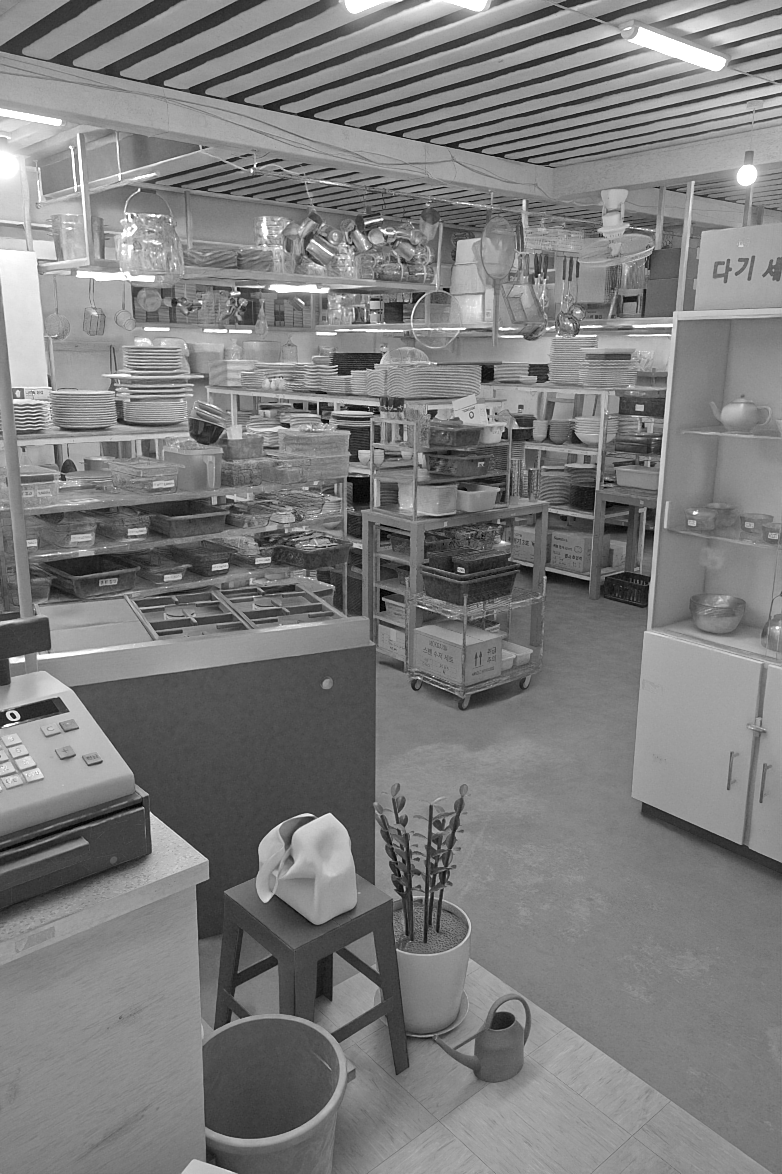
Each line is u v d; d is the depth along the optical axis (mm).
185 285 9310
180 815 2566
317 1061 1877
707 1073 2228
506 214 7614
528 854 3156
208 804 2594
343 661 2674
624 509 6567
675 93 4089
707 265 2925
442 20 3246
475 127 4719
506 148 5136
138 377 3940
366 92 4154
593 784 3669
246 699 2571
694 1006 2448
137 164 4956
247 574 3835
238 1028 1887
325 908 2017
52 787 1323
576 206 6039
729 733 3060
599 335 8439
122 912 1321
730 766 3027
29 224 5649
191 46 3480
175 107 4069
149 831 1396
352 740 2747
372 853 2870
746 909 2871
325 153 4588
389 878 3005
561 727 4217
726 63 3543
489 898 2903
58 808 1312
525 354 9768
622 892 2946
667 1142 2037
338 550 3963
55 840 1286
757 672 2950
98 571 3769
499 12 3094
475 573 4330
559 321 5767
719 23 3202
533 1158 1991
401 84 3986
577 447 6436
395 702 4491
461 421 4604
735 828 3100
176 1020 1447
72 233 5497
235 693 2552
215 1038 1856
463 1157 1990
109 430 3873
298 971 1963
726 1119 2101
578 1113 2106
